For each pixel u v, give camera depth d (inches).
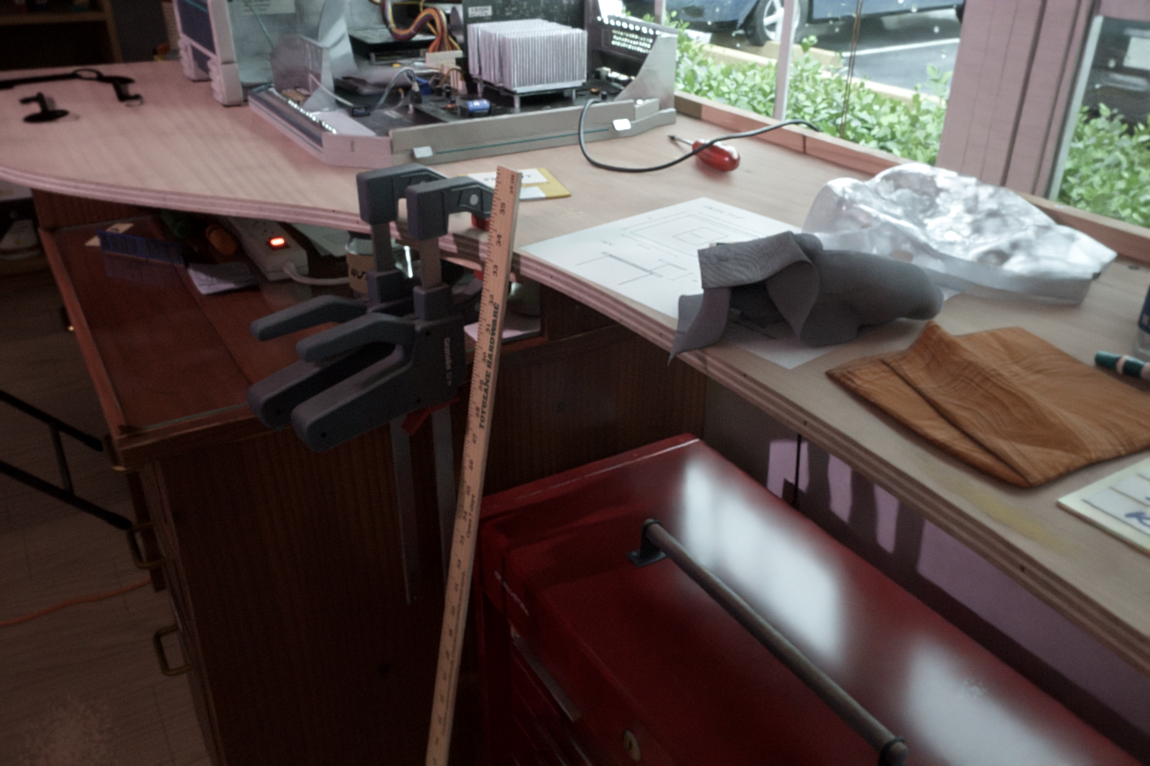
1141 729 36.99
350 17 57.81
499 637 44.83
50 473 79.35
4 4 109.18
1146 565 17.34
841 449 21.44
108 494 76.76
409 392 32.95
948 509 19.06
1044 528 18.26
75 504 69.62
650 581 37.11
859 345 25.11
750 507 41.41
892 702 31.90
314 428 31.15
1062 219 32.38
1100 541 17.93
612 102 43.05
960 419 21.19
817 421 21.90
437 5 56.72
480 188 31.89
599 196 36.24
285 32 56.31
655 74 44.77
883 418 21.81
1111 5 34.32
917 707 31.73
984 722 31.23
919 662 33.50
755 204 35.46
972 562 41.99
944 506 19.14
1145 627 15.95
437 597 45.01
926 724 31.12
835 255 24.01
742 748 30.19
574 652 34.98
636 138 43.87
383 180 32.23
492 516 40.73
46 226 54.06
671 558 36.52
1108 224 31.21
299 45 47.16
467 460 34.05
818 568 37.87
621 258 30.52
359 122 42.85
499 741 47.76
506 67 42.83
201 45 50.30
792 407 22.54
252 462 37.37
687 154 38.76
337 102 46.38
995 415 21.17
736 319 26.47
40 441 83.67
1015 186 38.39
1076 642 38.48
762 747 30.24
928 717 31.37
